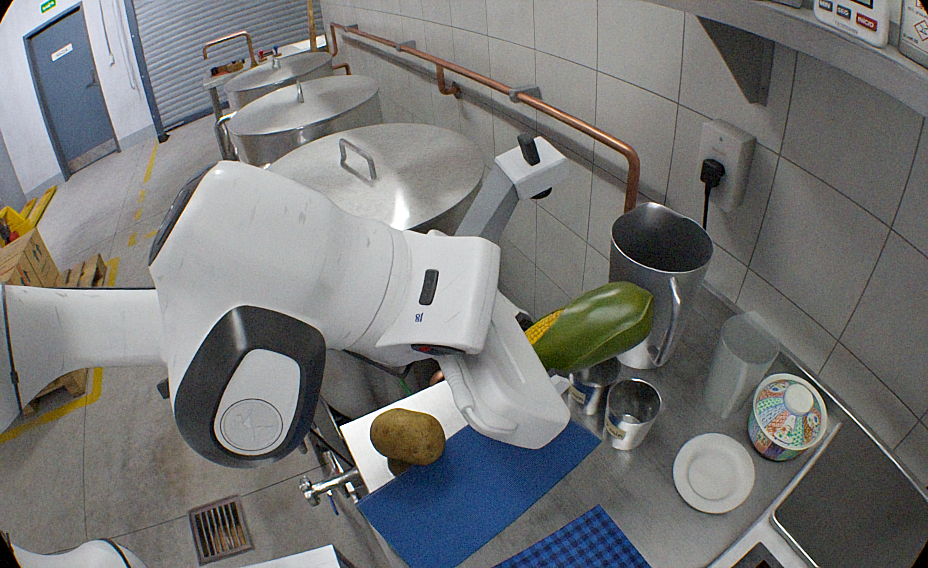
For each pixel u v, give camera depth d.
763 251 0.629
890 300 0.426
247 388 0.230
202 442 0.229
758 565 0.368
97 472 1.440
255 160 1.303
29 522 1.153
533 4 0.889
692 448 0.561
